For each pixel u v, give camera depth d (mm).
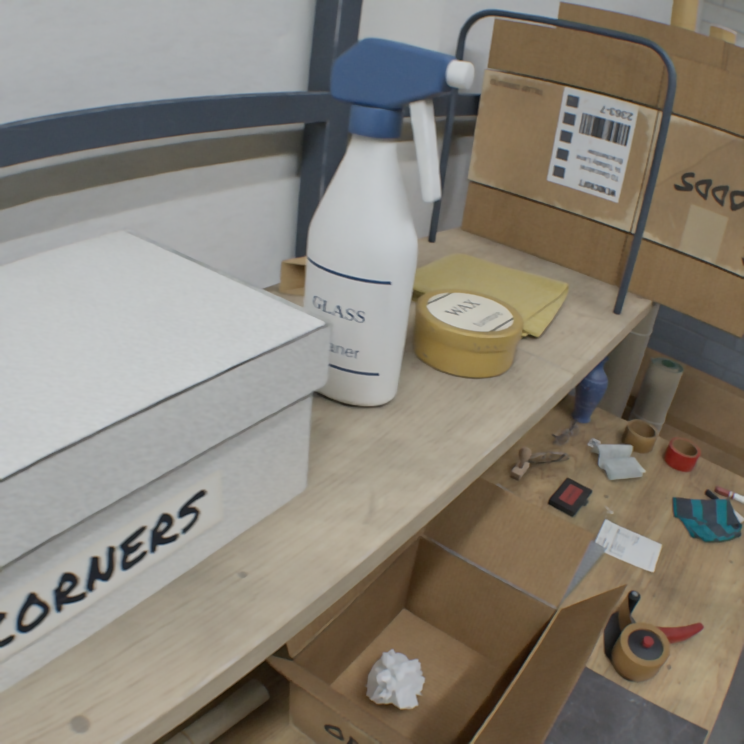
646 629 1013
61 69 390
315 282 417
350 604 853
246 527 331
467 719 889
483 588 946
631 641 989
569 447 1587
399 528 349
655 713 900
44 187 425
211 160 548
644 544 1286
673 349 2362
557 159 740
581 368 547
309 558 320
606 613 742
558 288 668
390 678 890
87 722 214
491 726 677
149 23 431
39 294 308
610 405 2120
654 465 1554
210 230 583
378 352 423
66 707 217
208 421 265
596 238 744
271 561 315
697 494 1459
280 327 305
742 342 2158
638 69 631
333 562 320
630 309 688
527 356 551
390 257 389
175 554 287
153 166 501
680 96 612
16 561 206
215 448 284
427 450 415
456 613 1005
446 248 784
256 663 276
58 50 380
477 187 827
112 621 264
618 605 1128
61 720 211
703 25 1815
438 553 977
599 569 1213
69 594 234
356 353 423
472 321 505
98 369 252
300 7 544
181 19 452
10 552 196
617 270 741
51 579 223
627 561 1236
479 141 799
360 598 872
